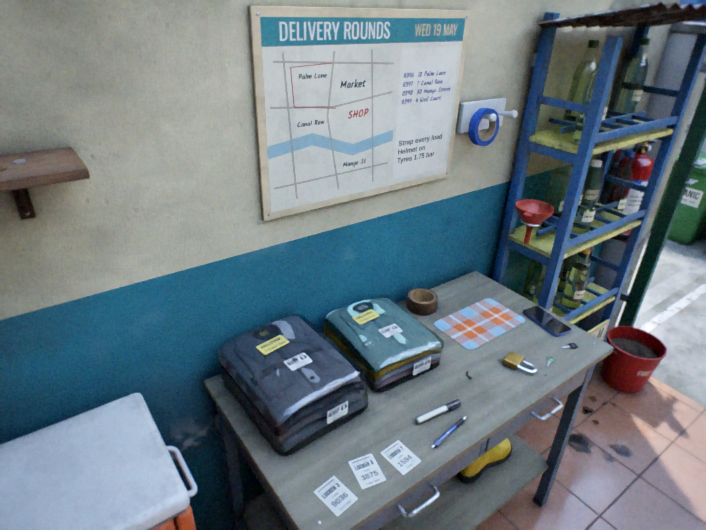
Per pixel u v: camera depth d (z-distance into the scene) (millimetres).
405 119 1356
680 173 2208
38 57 825
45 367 1050
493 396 1283
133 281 1089
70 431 1005
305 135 1185
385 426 1181
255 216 1209
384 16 1181
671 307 3104
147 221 1052
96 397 1152
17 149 860
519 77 1593
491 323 1567
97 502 870
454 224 1708
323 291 1458
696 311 3080
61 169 794
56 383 1079
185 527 920
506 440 1792
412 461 1093
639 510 1854
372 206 1435
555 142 1611
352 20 1134
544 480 1797
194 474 1450
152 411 1265
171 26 926
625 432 2189
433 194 1576
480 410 1238
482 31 1411
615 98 2010
